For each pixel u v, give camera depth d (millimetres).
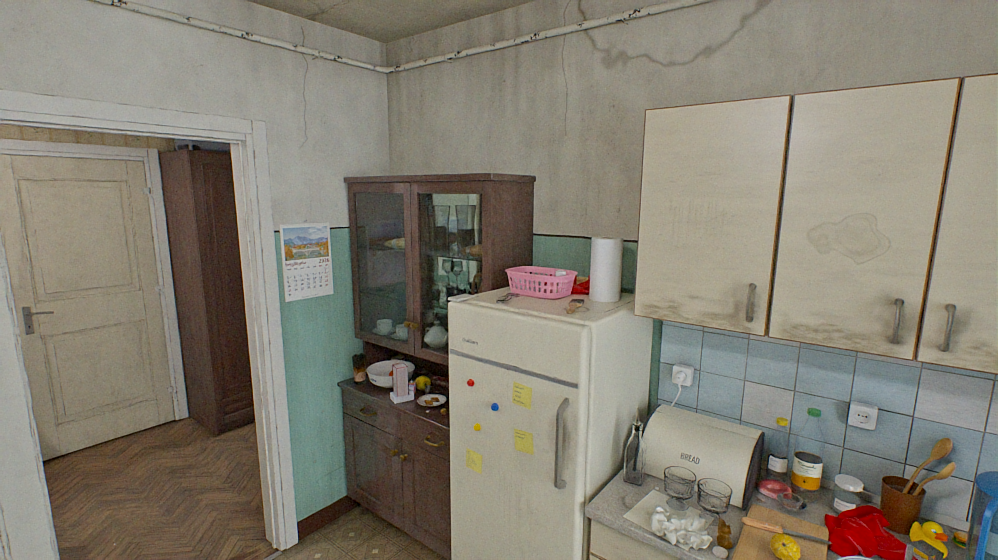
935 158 1110
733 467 1521
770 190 1322
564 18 1957
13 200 3012
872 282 1212
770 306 1381
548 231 2143
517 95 2144
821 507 1500
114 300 3473
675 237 1497
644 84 1797
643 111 1813
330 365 2574
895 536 1374
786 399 1641
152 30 1802
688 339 1817
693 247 1468
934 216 1125
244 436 3635
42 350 3199
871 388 1491
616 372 1623
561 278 1736
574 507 1518
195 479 3085
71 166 3207
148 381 3710
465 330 1703
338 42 2396
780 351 1632
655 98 1780
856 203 1210
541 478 1583
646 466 1668
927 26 1312
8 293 1582
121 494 2926
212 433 3675
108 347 3481
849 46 1419
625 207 1908
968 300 1109
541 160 2114
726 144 1373
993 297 1083
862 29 1396
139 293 3587
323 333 2518
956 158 1089
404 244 2436
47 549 1682
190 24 1852
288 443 2421
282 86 2204
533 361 1537
